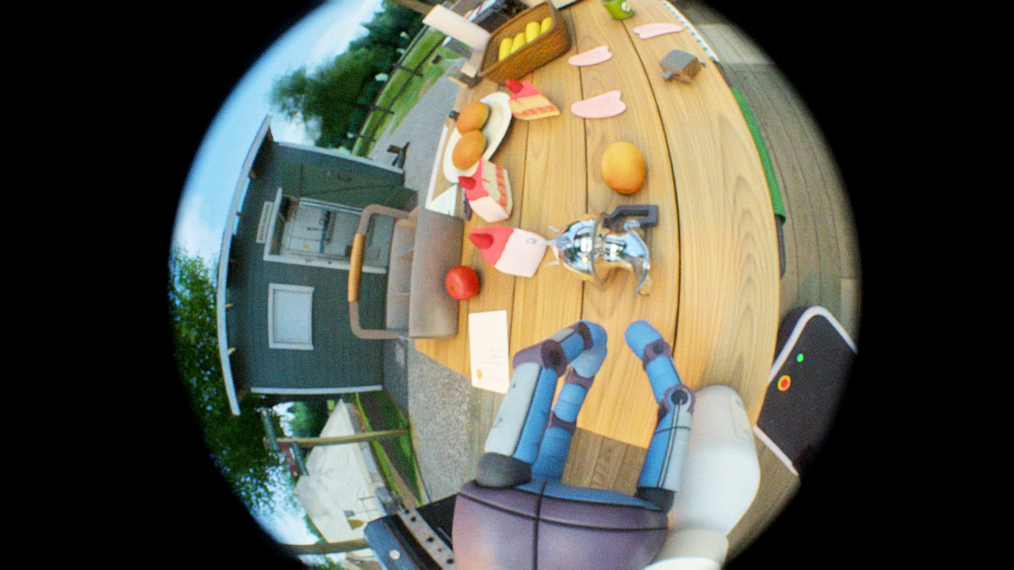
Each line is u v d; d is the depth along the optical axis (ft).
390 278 1.733
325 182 7.513
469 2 3.297
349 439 7.039
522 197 1.318
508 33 1.398
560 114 1.147
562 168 1.126
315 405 138.760
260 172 5.937
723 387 0.546
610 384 0.885
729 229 0.601
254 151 4.717
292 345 8.053
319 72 23.878
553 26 0.882
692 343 0.683
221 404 8.296
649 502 0.189
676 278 0.745
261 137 4.762
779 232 0.578
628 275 0.878
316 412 140.200
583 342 0.396
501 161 1.466
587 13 0.962
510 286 1.315
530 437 0.235
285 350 7.777
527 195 1.280
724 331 0.604
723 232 0.619
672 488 0.192
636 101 0.827
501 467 0.203
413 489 9.303
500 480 0.194
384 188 8.981
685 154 0.700
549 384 0.291
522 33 1.300
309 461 13.638
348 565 4.895
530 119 1.301
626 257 0.712
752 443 0.246
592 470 3.500
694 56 0.489
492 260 1.127
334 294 9.789
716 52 1.793
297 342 8.332
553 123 1.181
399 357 9.788
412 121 13.544
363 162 10.077
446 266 1.566
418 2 2.989
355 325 1.318
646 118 0.803
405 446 9.578
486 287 1.453
